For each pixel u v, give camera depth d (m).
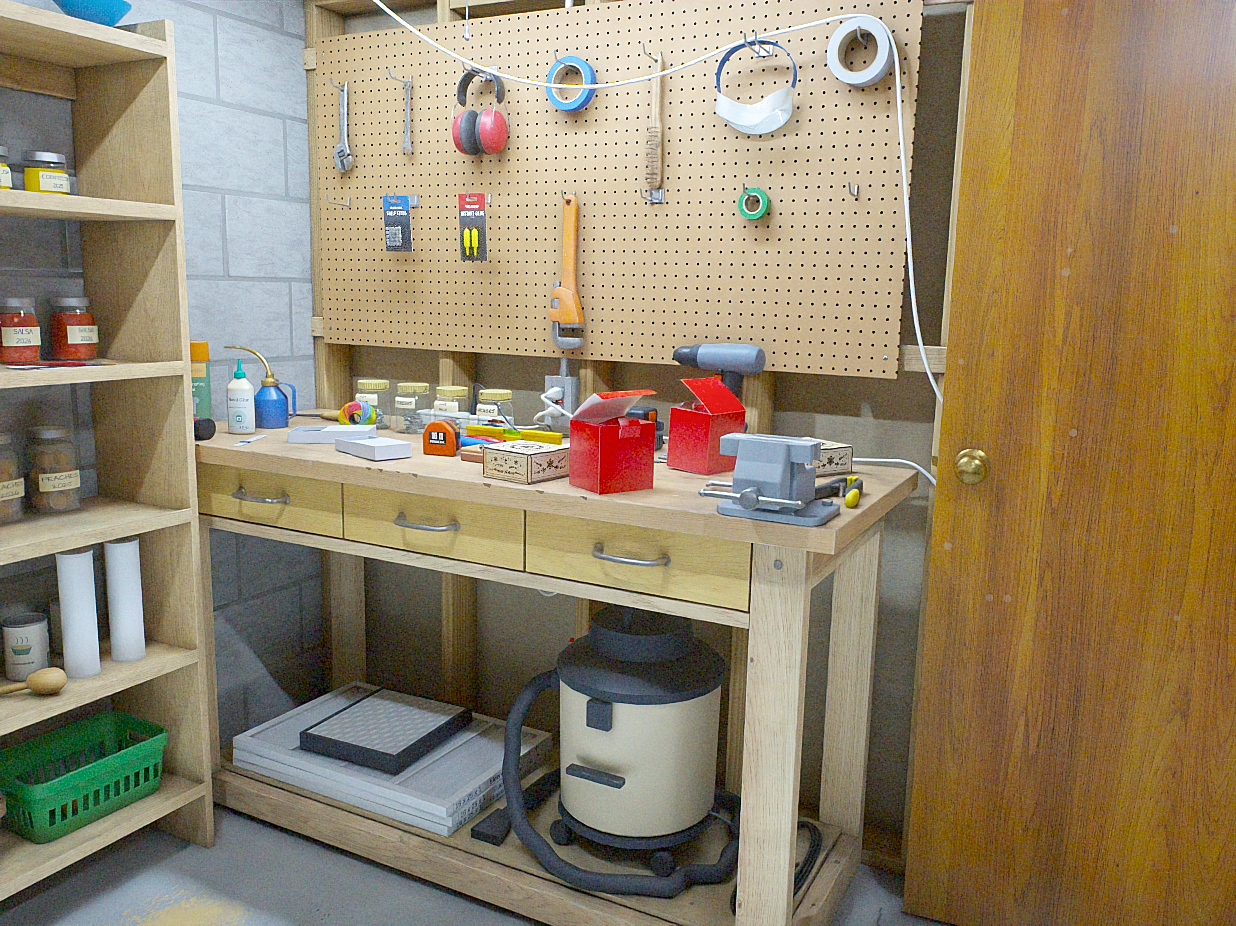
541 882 1.920
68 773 1.906
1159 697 1.747
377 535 1.957
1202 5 1.572
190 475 2.022
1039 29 1.660
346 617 2.712
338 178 2.524
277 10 2.468
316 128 2.579
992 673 1.846
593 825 1.939
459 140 2.247
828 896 1.916
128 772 2.025
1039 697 1.822
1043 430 1.751
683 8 2.042
